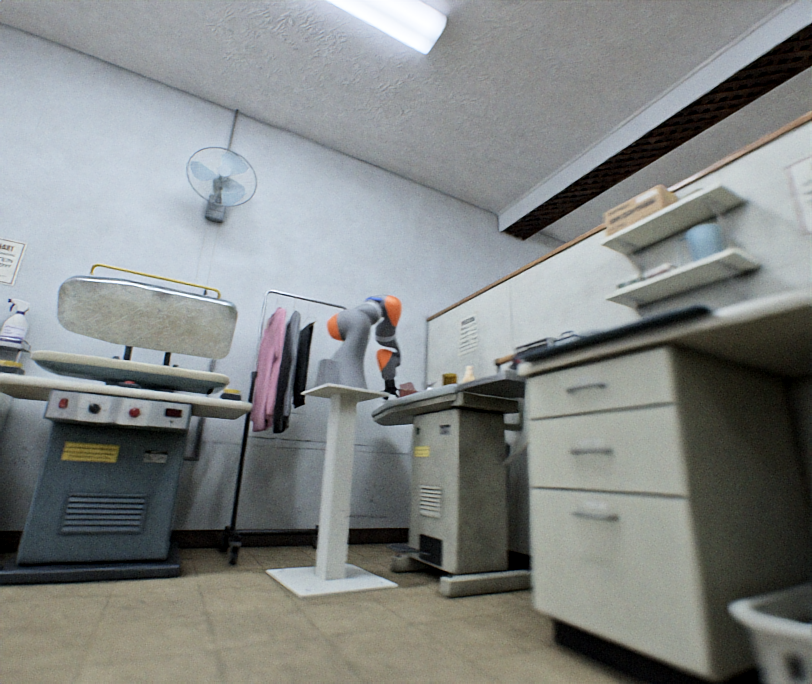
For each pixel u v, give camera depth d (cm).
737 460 109.7
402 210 371.2
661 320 104.2
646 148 308.3
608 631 106.3
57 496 171.4
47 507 169.1
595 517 111.5
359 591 172.8
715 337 102.0
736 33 241.6
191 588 164.4
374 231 351.9
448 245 387.3
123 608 138.0
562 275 231.6
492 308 281.8
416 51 264.9
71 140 258.9
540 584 127.4
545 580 126.1
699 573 91.8
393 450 314.6
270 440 274.9
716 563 95.3
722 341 104.5
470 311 303.7
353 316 214.8
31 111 251.9
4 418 210.5
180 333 230.9
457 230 397.1
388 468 309.4
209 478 253.1
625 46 254.1
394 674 103.3
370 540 290.3
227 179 273.3
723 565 96.4
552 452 132.6
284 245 310.9
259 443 271.3
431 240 379.0
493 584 180.2
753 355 114.3
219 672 99.6
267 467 270.2
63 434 177.0
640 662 105.3
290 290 305.2
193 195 287.4
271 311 295.0
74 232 248.6
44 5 244.2
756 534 106.1
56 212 246.4
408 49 263.8
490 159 354.5
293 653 112.2
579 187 354.8
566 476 126.3
